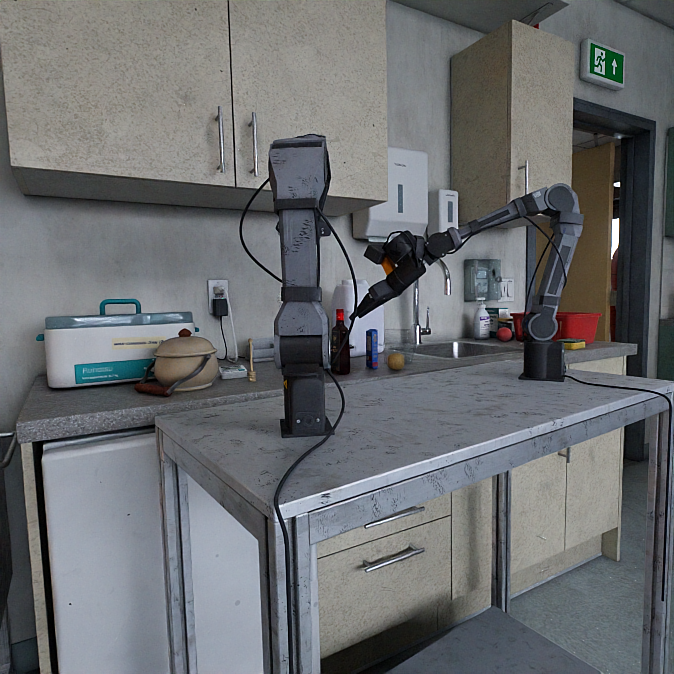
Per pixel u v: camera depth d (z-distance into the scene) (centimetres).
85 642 89.7
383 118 152.4
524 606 166.5
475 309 223.8
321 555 122.7
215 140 126.8
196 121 124.1
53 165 109.2
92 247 143.5
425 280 207.8
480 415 78.0
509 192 183.6
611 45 261.0
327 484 51.1
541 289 107.3
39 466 100.5
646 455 307.3
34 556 90.9
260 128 132.7
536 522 165.1
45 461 84.6
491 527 153.9
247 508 51.6
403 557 130.7
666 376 302.2
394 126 194.3
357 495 52.3
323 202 100.6
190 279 158.4
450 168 210.5
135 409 94.3
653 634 106.7
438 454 59.7
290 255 68.0
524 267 238.5
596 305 318.2
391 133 193.8
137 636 94.3
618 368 183.4
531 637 117.5
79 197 138.6
